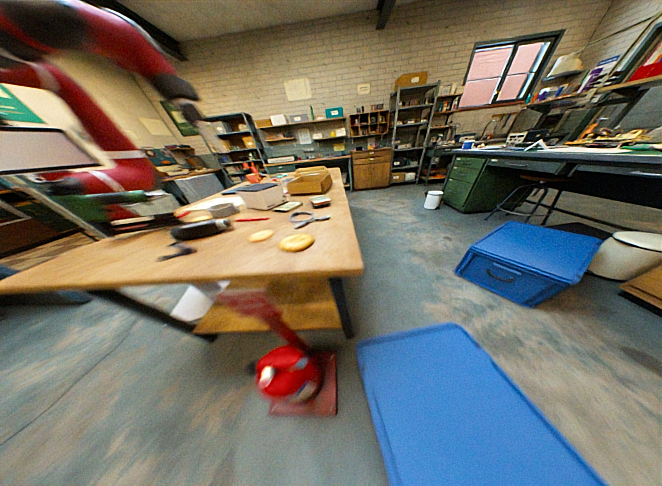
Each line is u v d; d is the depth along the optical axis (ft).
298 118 8.859
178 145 9.665
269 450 1.746
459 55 7.719
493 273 3.026
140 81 8.376
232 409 2.059
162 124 9.391
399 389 1.447
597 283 3.112
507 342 2.405
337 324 2.333
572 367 2.092
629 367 2.039
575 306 2.770
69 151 1.918
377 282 3.678
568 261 2.565
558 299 2.909
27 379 2.607
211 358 2.613
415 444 1.180
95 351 2.906
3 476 1.768
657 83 3.348
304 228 1.604
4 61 1.135
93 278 1.201
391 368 1.586
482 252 2.955
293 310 2.610
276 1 5.959
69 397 2.340
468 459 1.105
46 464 1.813
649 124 6.382
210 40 7.426
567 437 1.634
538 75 8.194
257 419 1.959
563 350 2.256
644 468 1.452
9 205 7.184
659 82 3.329
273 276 1.090
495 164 4.625
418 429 1.239
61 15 0.923
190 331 2.462
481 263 3.115
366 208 7.894
